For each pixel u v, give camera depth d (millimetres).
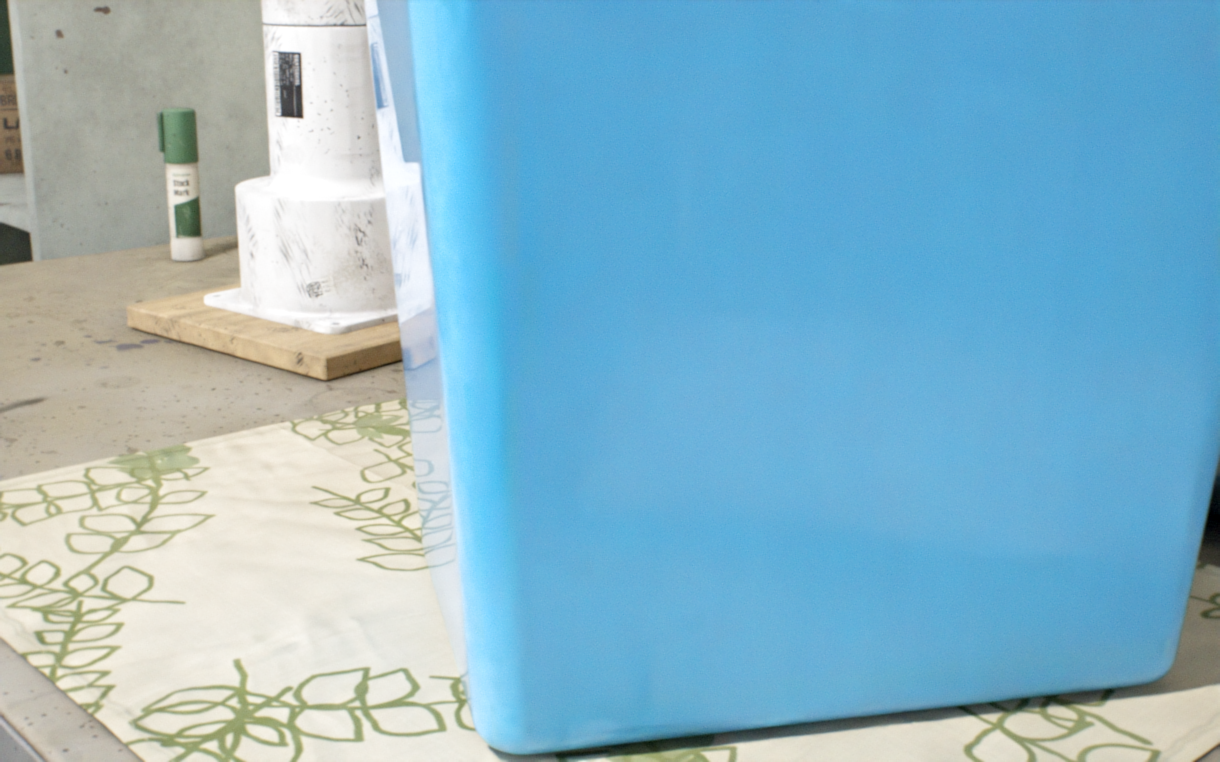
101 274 1112
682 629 437
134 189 1308
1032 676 471
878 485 436
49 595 558
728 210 399
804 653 449
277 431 750
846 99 397
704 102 389
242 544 606
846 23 390
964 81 403
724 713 450
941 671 462
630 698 441
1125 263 431
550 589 423
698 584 434
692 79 386
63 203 1269
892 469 436
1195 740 458
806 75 392
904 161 406
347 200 886
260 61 1362
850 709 460
